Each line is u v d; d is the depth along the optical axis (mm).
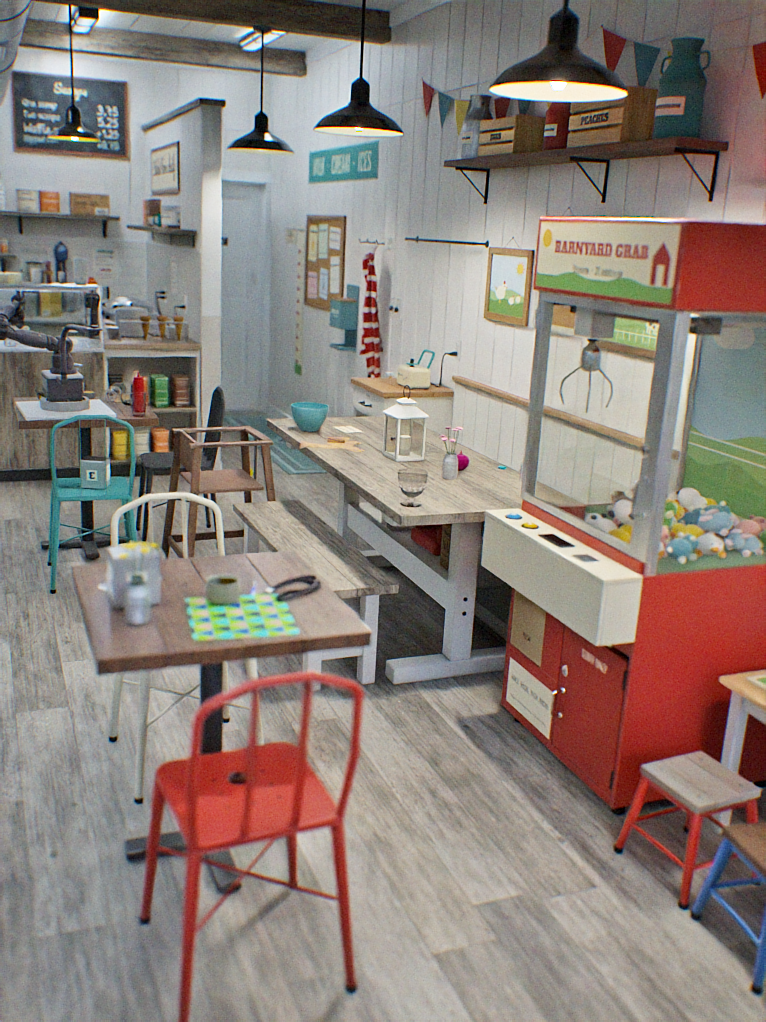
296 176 8104
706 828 3027
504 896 2667
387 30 6130
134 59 8106
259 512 4466
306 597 2654
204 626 2425
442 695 3808
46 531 5518
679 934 2555
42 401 4875
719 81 3472
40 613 4386
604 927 2567
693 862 2637
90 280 8284
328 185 7388
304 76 7769
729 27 3430
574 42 2939
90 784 3090
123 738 3372
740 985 2389
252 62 7544
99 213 8140
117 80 8104
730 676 2904
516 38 4756
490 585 4746
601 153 3829
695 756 2864
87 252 8392
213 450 5367
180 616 2484
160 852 2743
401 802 3080
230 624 2445
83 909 2533
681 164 3702
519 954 2454
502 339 5050
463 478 4036
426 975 2369
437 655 3994
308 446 4449
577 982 2372
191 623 2439
